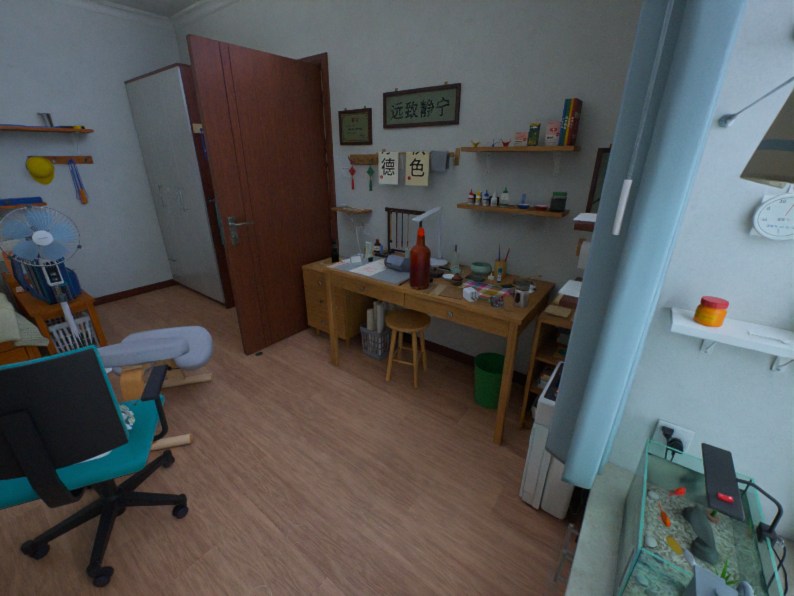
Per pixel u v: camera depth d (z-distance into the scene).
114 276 3.554
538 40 1.670
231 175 2.195
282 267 2.660
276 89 2.291
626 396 0.990
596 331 0.907
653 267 0.754
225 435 1.863
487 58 1.830
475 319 1.667
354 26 2.248
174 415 2.005
